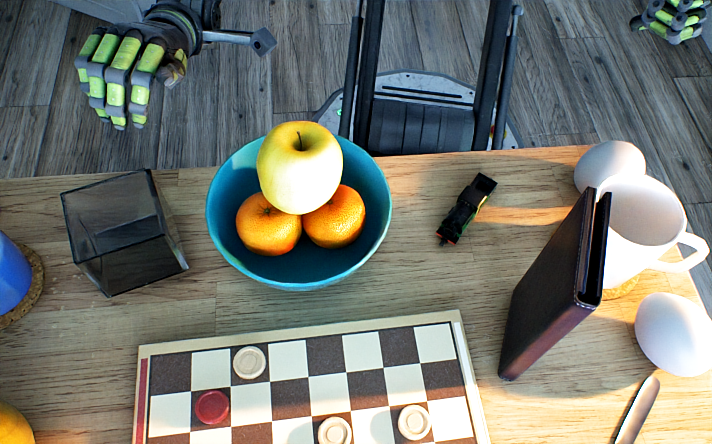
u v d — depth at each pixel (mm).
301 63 1709
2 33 1711
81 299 522
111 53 506
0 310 494
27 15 1756
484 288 548
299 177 451
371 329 510
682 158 1596
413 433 460
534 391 500
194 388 476
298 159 448
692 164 1586
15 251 495
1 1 1782
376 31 1104
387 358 497
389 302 536
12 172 1461
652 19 564
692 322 472
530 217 592
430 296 541
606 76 1746
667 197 499
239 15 1803
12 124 1539
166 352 490
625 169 556
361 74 1128
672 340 473
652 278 563
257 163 471
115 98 496
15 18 1746
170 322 515
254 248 498
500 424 484
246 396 475
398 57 1743
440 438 465
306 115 1607
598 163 562
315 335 504
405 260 559
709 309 1362
